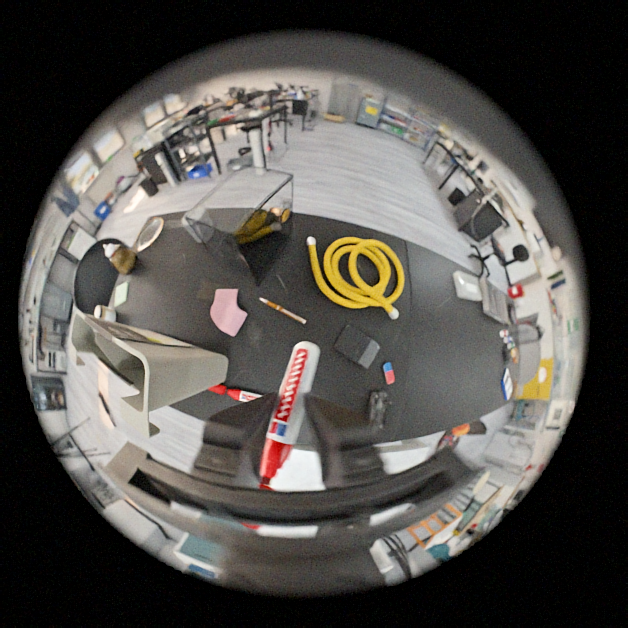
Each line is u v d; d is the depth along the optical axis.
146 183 1.155
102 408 0.755
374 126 2.300
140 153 0.762
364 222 1.418
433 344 0.418
